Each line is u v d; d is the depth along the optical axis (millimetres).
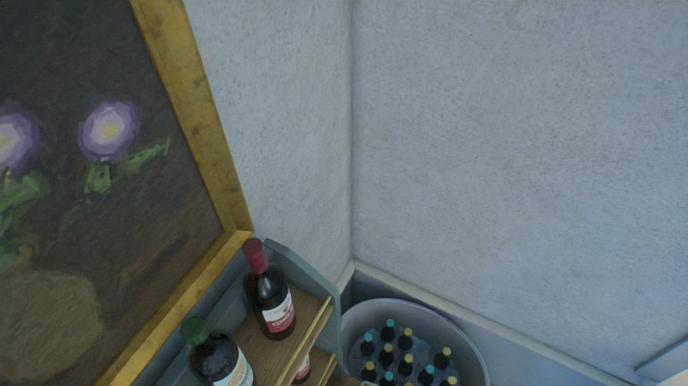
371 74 1022
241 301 830
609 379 1417
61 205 431
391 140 1148
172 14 449
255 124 743
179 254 639
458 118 988
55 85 382
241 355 678
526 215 1099
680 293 1032
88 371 553
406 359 1568
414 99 1012
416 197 1266
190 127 556
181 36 469
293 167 942
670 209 887
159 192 552
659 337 1178
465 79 908
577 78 791
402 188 1269
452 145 1055
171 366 697
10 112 356
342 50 953
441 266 1463
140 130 487
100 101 428
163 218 577
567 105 838
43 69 368
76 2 372
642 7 666
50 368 494
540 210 1064
